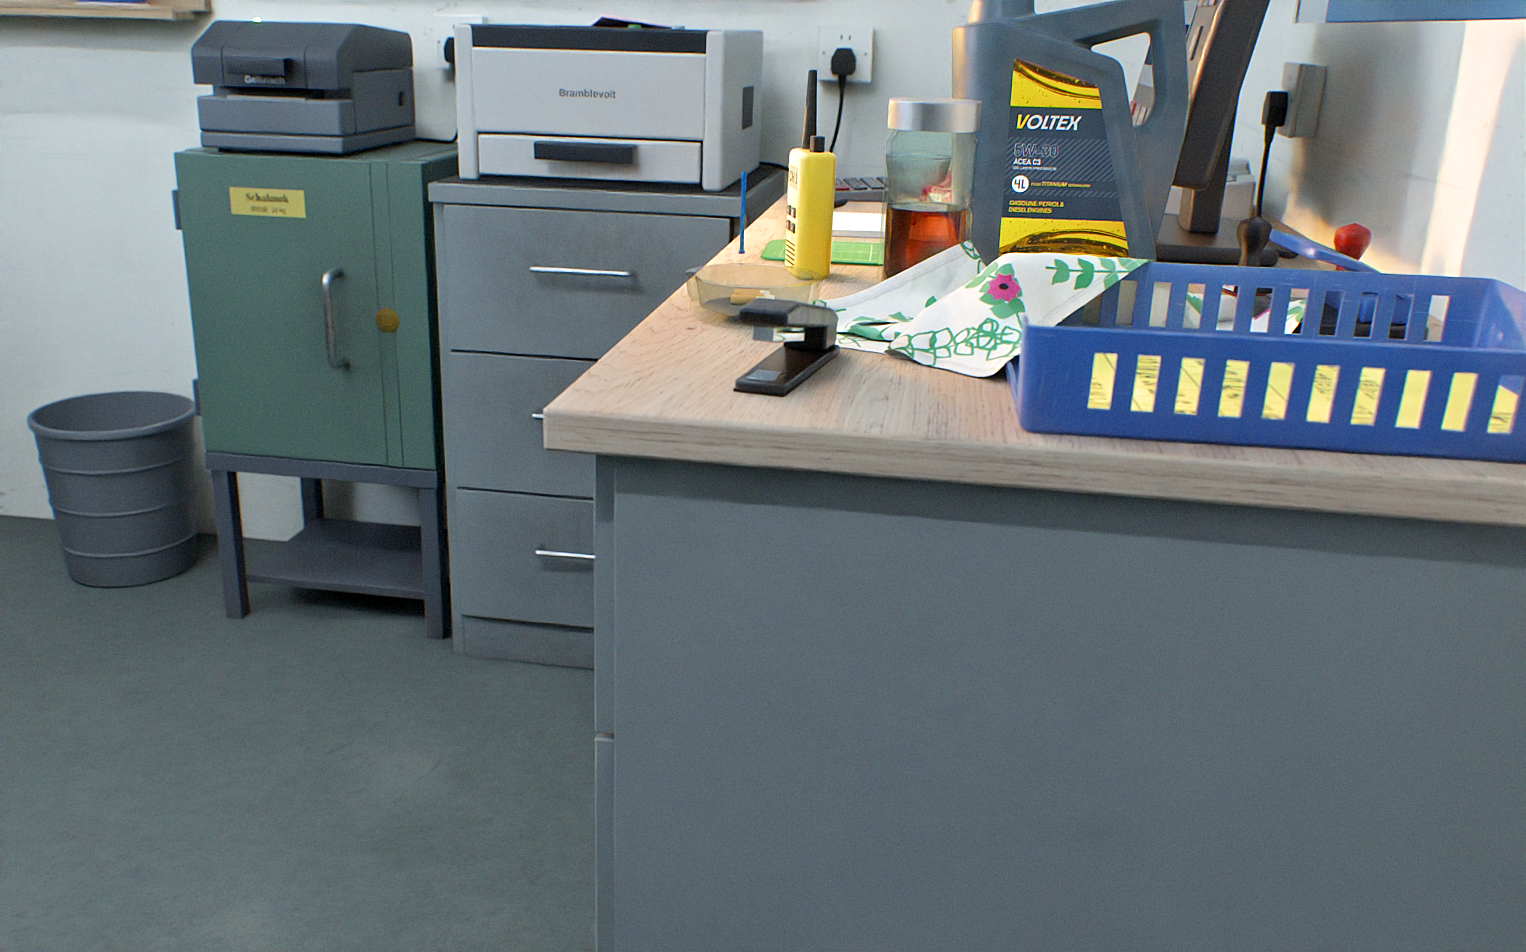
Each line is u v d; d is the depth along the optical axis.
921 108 1.021
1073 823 0.868
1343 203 1.466
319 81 1.970
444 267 1.982
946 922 0.910
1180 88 1.171
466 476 2.068
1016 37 1.159
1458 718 0.800
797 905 0.927
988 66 1.171
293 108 1.991
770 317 0.841
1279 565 0.789
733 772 0.901
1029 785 0.865
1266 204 1.829
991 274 0.974
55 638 2.221
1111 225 1.206
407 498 2.576
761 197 1.994
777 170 2.211
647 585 0.867
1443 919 0.844
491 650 2.183
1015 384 0.852
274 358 2.127
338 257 2.051
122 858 1.651
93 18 2.374
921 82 2.162
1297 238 1.064
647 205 1.880
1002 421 0.814
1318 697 0.811
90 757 1.871
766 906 0.932
